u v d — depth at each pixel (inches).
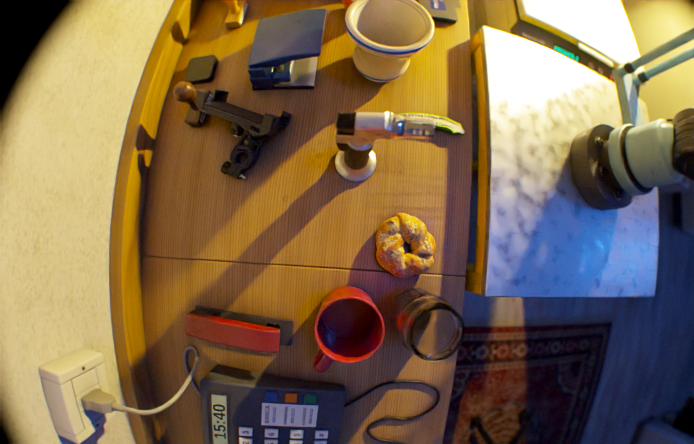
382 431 17.08
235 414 13.44
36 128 5.52
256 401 13.82
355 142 11.32
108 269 12.06
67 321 8.73
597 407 64.35
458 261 17.03
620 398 66.11
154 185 13.98
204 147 14.34
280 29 11.99
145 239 14.11
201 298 14.93
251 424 13.79
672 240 66.10
